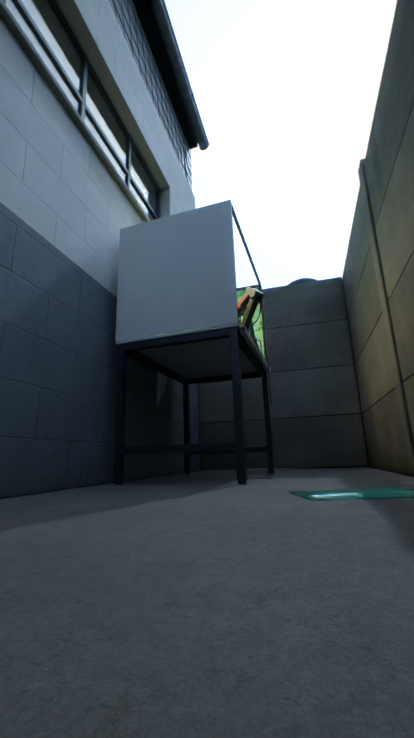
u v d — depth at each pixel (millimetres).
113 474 2067
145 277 2309
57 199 1934
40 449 1627
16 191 1641
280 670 231
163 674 230
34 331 1665
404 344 1949
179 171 4355
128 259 2393
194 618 307
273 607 323
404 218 1740
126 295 2325
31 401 1603
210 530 679
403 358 1994
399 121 1686
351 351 3792
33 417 1605
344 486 1502
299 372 3904
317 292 4061
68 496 1415
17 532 712
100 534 664
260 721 188
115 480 2053
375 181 2201
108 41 2767
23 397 1559
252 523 740
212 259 2171
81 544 588
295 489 1439
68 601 356
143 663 243
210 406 4115
